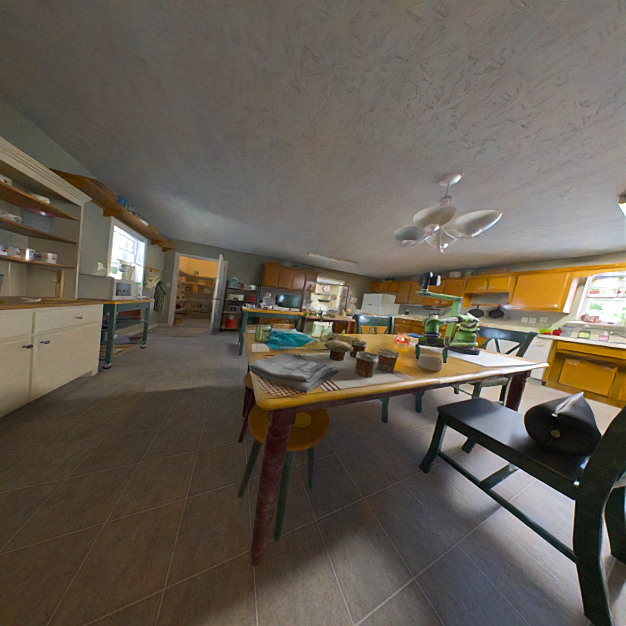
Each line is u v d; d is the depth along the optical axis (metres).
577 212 1.574
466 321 0.882
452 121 0.942
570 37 0.633
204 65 0.812
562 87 0.767
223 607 0.447
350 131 1.050
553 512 0.756
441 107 0.884
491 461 0.997
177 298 4.445
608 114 0.845
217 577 0.494
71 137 1.299
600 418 1.618
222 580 0.489
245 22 0.673
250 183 1.621
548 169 1.173
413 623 0.451
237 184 1.655
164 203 2.163
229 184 1.666
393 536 0.622
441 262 3.431
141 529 0.576
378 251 3.153
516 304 2.801
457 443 1.113
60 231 1.320
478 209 1.671
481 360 0.972
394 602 0.481
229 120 1.056
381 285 5.084
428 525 0.664
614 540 0.629
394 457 0.959
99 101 1.021
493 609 0.486
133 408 1.140
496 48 0.676
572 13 0.585
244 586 0.483
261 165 1.389
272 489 0.491
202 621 0.425
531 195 1.423
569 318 2.526
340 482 0.794
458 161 1.180
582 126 0.906
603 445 0.484
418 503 0.738
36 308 0.991
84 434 0.911
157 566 0.502
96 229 1.852
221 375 1.727
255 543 0.512
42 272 1.314
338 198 1.716
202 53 0.772
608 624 0.461
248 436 1.004
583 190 1.320
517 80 0.759
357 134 1.064
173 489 0.700
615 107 0.817
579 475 0.548
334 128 1.042
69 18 0.708
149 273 2.949
